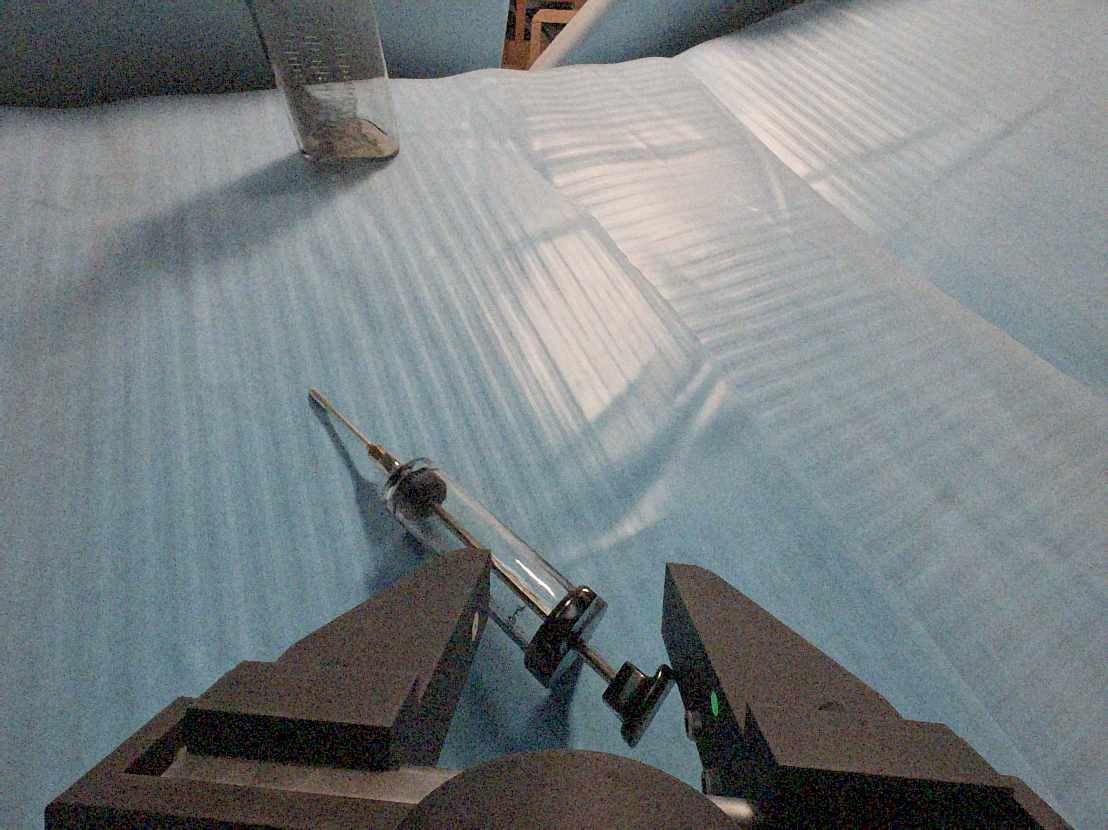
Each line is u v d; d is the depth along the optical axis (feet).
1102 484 0.873
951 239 1.203
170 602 0.582
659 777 0.182
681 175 1.280
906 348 1.008
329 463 0.707
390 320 0.873
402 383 0.800
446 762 0.533
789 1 1.952
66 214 0.936
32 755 0.495
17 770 0.489
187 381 0.751
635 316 0.956
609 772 0.178
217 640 0.568
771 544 0.731
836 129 1.442
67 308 0.811
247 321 0.833
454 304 0.915
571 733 0.561
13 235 0.880
